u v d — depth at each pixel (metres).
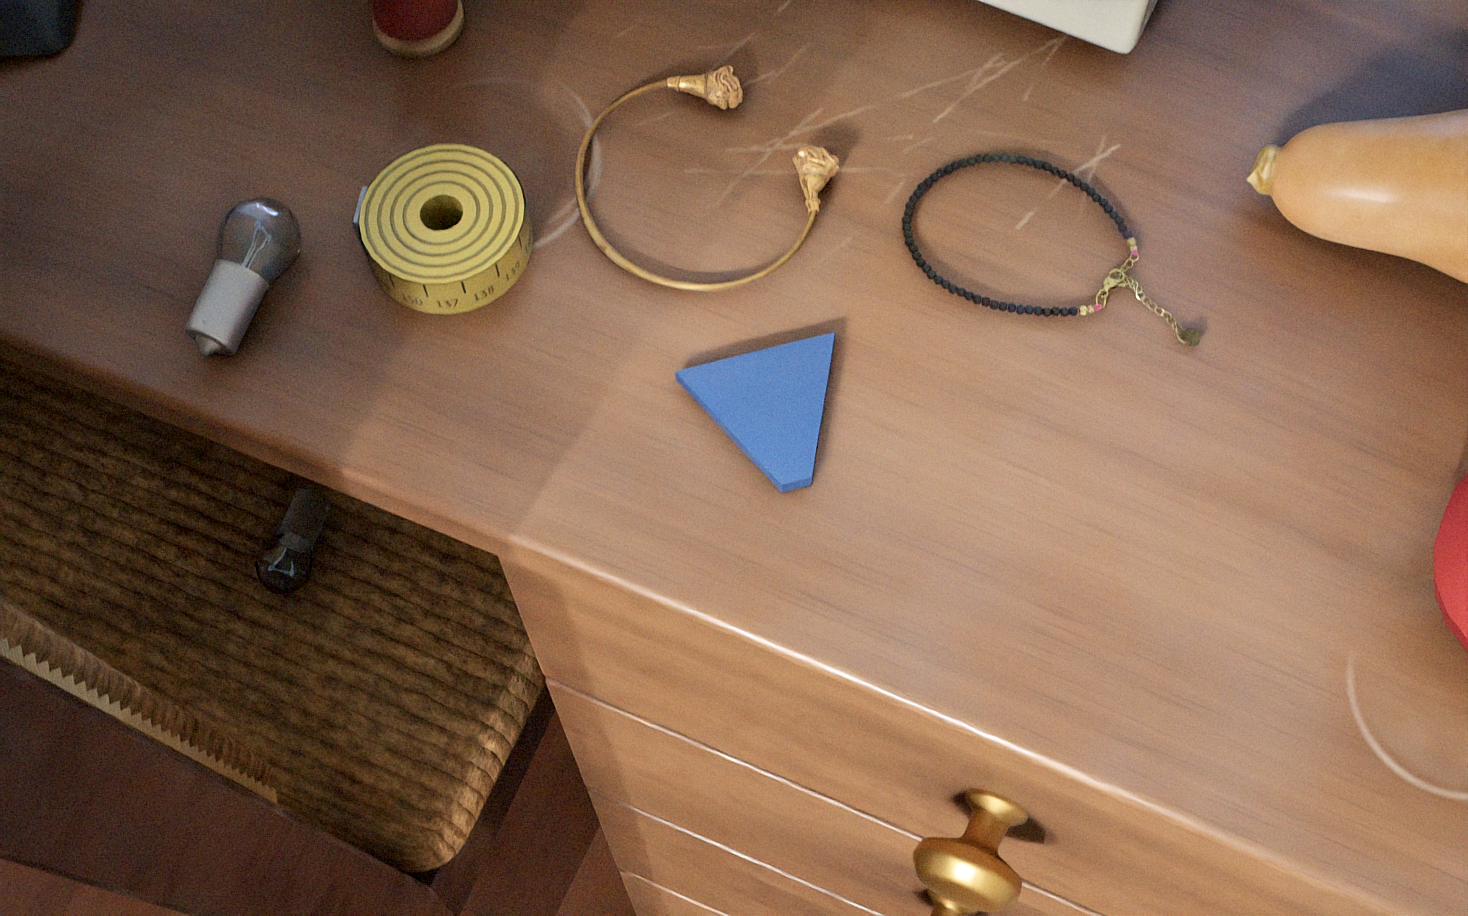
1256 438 0.489
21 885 1.221
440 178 0.487
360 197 0.486
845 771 0.602
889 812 0.627
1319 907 0.523
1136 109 0.510
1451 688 0.476
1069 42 0.514
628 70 0.512
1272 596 0.480
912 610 0.479
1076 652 0.477
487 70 0.512
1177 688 0.475
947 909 0.698
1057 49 0.514
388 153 0.507
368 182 0.505
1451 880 0.466
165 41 0.515
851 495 0.486
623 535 0.483
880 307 0.497
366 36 0.515
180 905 0.511
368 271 0.499
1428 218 0.468
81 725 0.410
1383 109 0.511
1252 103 0.511
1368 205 0.474
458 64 0.513
